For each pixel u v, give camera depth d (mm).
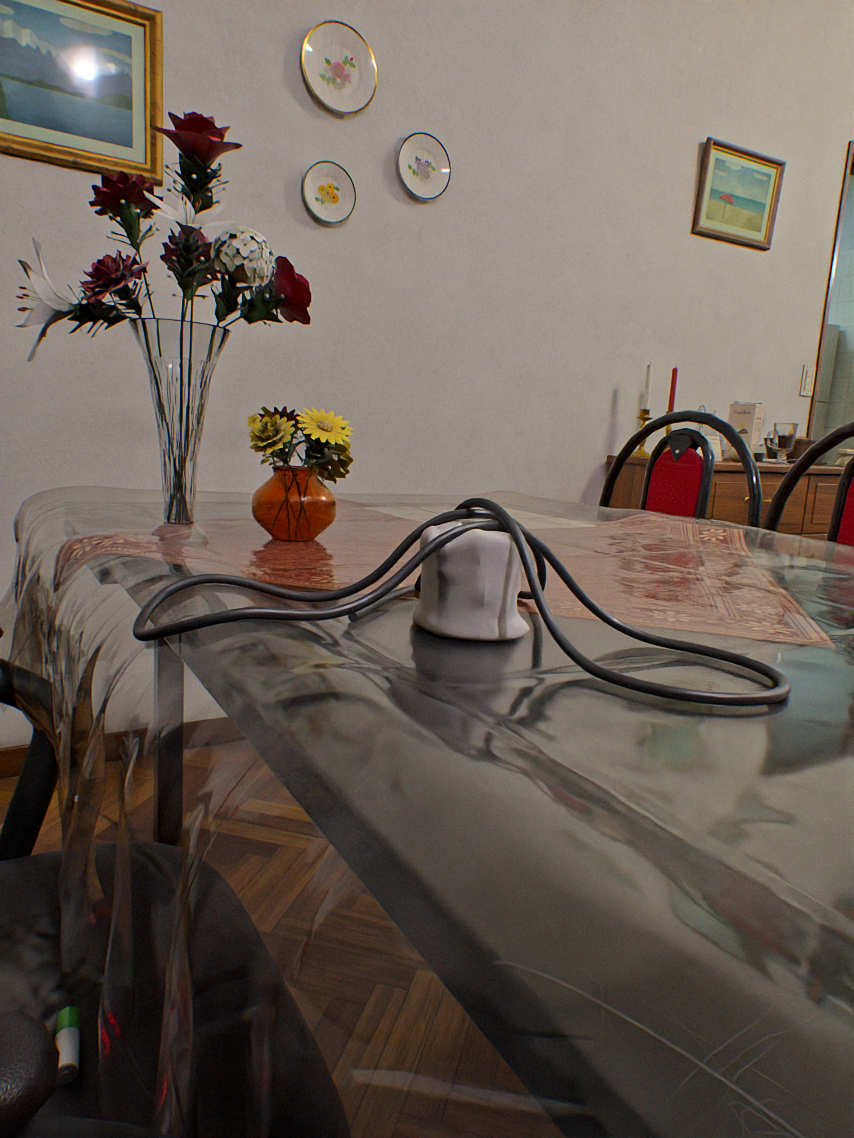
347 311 2167
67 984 574
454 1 2171
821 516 2668
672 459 1651
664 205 2663
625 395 2723
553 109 2384
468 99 2240
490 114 2282
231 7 1896
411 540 558
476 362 2401
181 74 1866
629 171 2566
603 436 2706
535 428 2555
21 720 1932
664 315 2749
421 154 2187
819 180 3018
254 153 1976
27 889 684
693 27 2594
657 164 2618
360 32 2057
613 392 2694
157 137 1840
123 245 1865
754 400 3055
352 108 2056
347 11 2032
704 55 2637
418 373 2309
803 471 1399
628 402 2736
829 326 4725
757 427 2670
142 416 1949
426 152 2193
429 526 556
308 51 1979
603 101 2469
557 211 2454
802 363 3156
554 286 2497
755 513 1475
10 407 1806
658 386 2793
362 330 2199
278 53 1966
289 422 865
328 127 2057
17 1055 257
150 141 1843
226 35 1900
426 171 2201
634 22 2476
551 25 2332
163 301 1928
